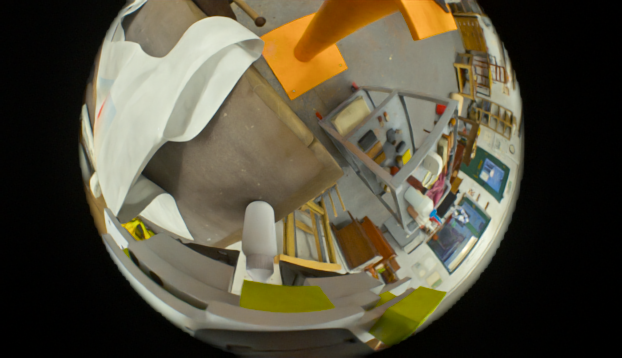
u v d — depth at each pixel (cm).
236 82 9.3
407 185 36.6
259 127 11.0
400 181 30.6
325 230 105.6
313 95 97.6
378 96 108.3
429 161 31.2
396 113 64.8
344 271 94.4
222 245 16.7
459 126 182.9
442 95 129.4
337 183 135.1
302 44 58.4
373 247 114.0
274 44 77.3
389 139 67.7
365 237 119.1
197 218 13.2
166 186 10.6
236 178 12.1
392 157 76.7
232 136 10.7
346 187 140.6
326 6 25.2
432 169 30.5
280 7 66.8
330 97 100.6
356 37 85.0
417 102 121.2
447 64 111.5
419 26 8.2
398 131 68.2
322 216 119.7
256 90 10.0
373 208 175.1
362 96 88.8
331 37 38.3
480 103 147.0
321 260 76.3
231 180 12.1
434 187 42.0
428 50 98.1
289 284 5.7
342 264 104.3
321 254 80.6
